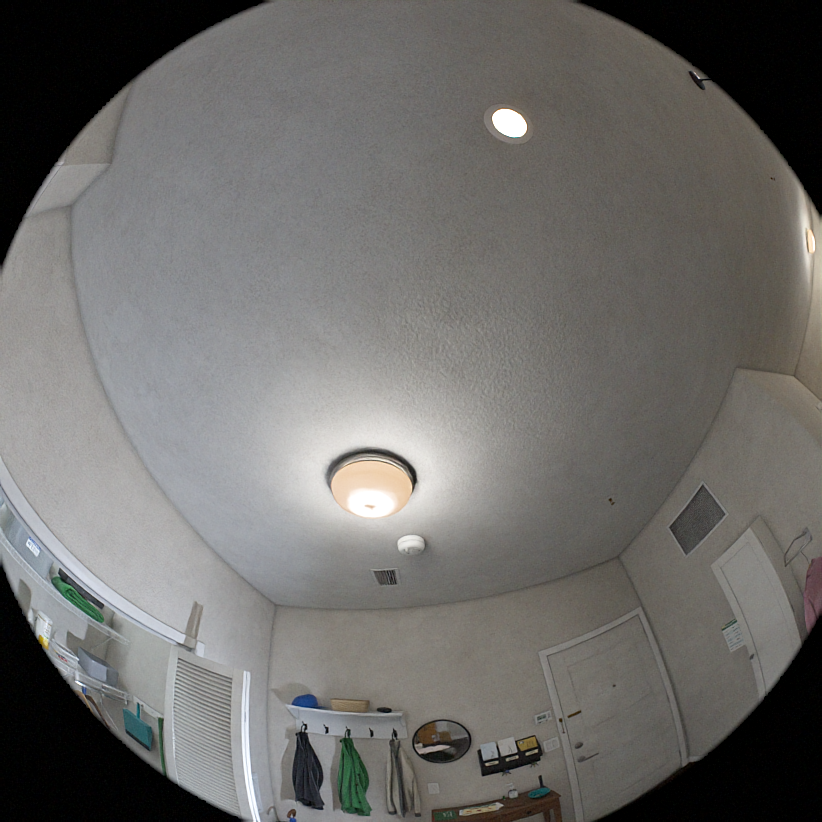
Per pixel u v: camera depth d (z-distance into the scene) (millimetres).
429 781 601
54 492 285
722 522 962
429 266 608
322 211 498
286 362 702
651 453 1150
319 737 872
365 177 464
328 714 1055
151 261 443
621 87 218
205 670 612
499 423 901
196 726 312
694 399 978
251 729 687
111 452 634
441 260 602
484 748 830
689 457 1284
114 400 644
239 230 480
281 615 1732
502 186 497
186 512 1037
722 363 868
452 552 1371
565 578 1985
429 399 821
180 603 809
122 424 709
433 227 553
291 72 225
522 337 736
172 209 381
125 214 315
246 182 410
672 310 702
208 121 251
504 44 196
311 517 1088
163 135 210
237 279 551
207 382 693
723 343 797
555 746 720
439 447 930
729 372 911
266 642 1441
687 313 708
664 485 1406
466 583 1685
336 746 828
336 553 1278
